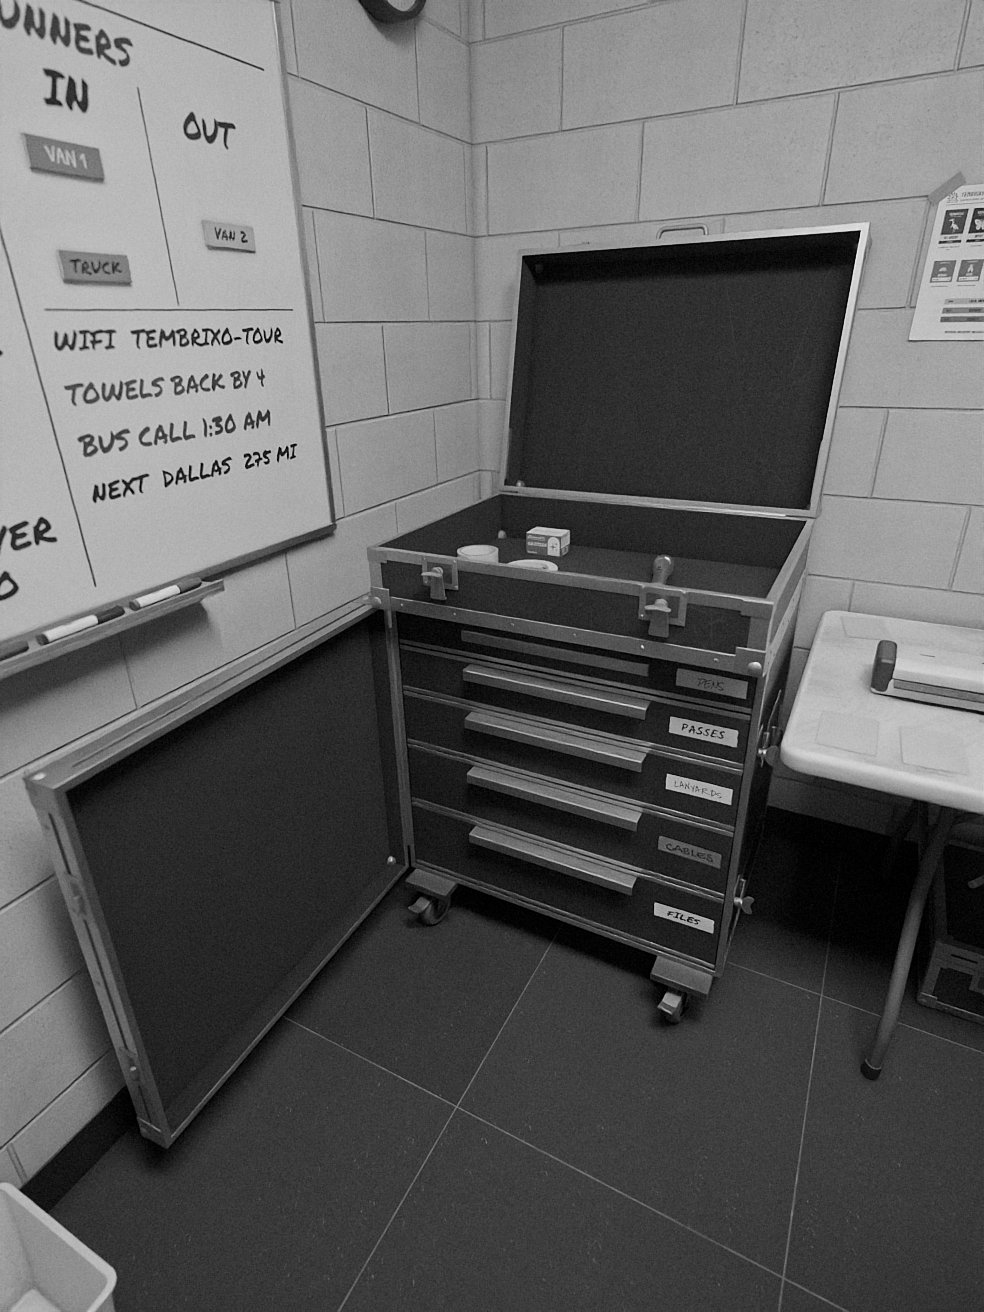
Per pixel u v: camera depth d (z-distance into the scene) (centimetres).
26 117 94.5
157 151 110.8
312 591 162.0
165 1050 126.4
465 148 183.5
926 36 139.6
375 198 157.5
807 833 212.7
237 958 139.6
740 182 161.9
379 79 152.3
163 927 121.2
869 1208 126.7
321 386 150.3
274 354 138.1
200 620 135.7
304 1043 158.2
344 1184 132.0
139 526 119.2
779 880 200.8
